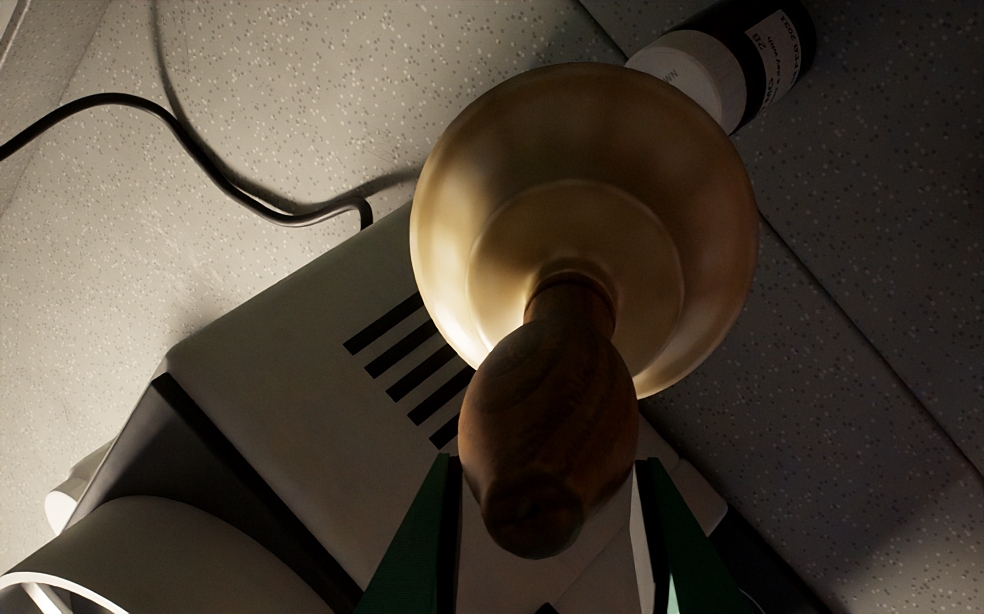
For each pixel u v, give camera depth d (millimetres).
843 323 499
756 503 558
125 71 667
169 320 735
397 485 470
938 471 503
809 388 519
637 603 496
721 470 561
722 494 567
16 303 818
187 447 455
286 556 449
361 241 530
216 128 647
